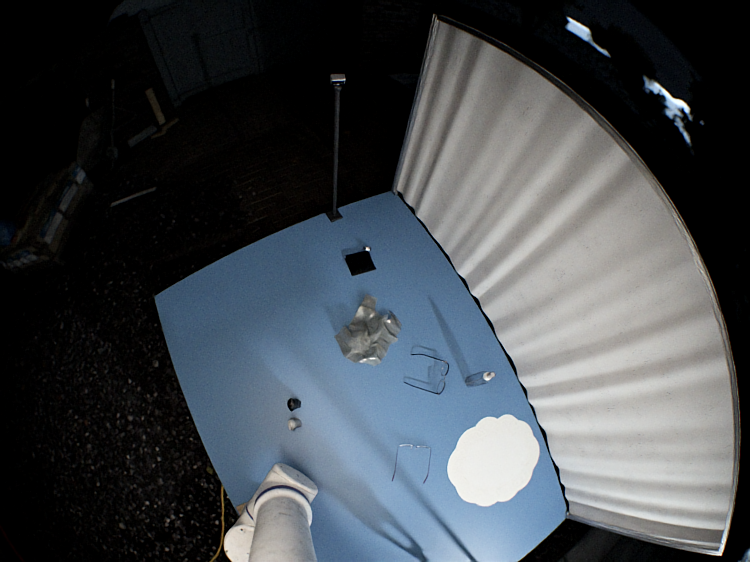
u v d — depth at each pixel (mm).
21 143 1645
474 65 462
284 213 2144
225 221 2128
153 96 2161
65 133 2054
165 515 1630
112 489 1650
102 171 2380
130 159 2415
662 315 363
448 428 1047
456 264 1174
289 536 454
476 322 1143
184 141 2434
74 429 1739
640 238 355
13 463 1611
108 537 1551
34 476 1604
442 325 1138
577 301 648
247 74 2711
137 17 1019
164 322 1136
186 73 2250
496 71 427
